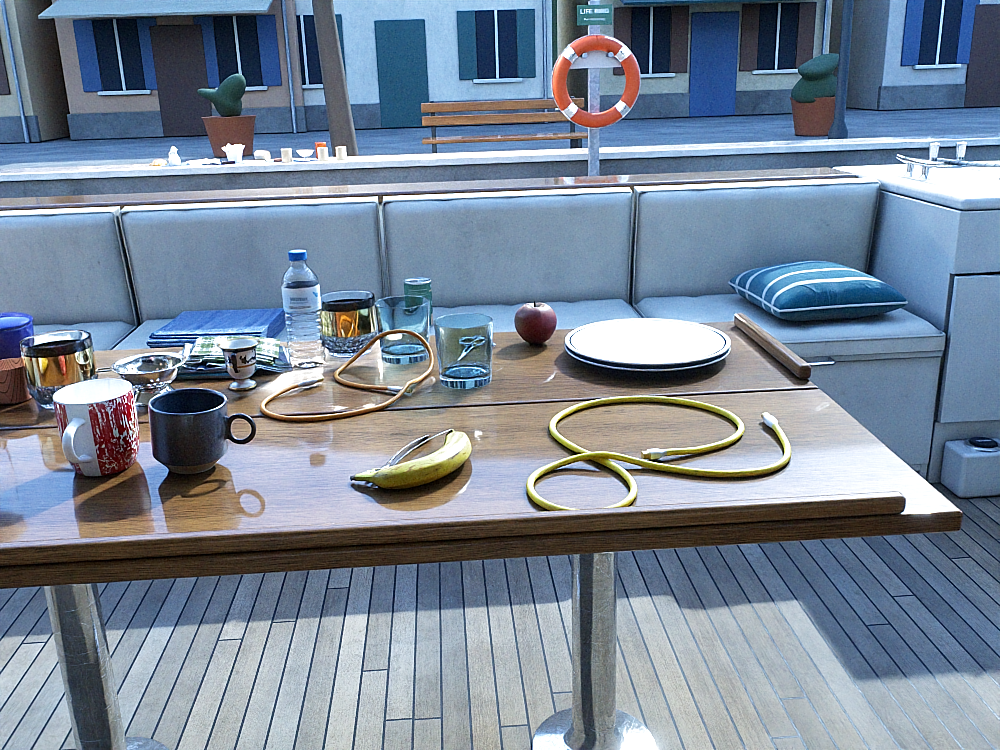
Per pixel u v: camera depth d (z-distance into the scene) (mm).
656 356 1361
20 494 1018
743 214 2765
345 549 888
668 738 1654
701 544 911
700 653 1891
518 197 2719
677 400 1214
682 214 2751
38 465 1090
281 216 2671
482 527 889
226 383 1356
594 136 7066
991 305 2446
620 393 1263
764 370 1339
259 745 1669
